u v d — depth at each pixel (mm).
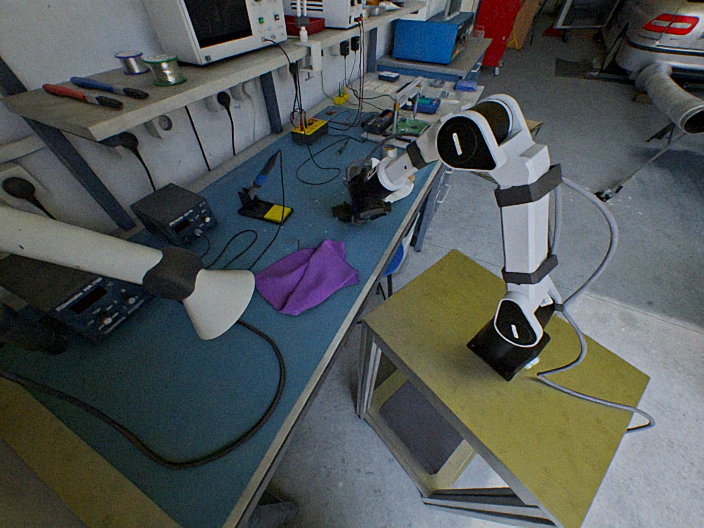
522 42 5648
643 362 1392
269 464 419
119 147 685
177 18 549
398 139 1092
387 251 714
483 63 4499
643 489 1065
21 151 565
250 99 976
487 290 602
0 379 501
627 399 457
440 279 622
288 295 616
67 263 312
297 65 1163
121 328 566
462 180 2493
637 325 1530
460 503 663
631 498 1048
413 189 897
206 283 376
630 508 1029
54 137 571
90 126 416
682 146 2923
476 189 2399
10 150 552
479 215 2163
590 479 388
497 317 415
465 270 640
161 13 560
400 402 1036
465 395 460
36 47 547
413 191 889
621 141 3001
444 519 1007
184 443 434
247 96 971
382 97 1464
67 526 442
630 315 1571
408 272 1779
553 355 506
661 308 1603
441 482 960
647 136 3081
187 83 551
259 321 577
